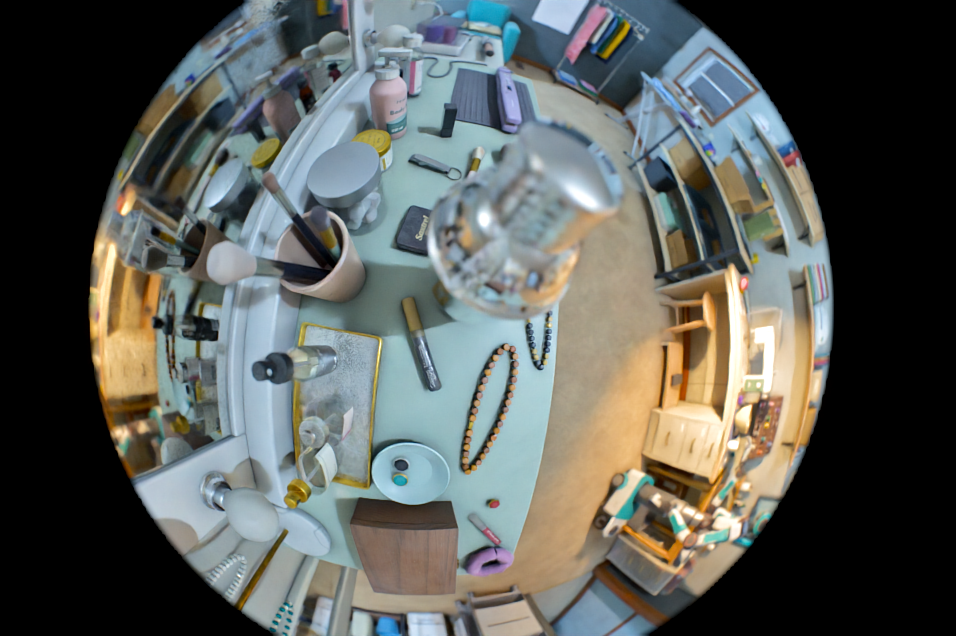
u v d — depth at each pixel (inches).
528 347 11.56
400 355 10.34
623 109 73.38
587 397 44.39
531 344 11.32
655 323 52.42
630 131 72.73
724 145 23.88
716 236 38.70
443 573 6.43
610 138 64.39
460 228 3.45
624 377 47.29
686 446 31.00
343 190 7.14
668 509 20.52
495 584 31.80
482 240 3.28
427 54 15.77
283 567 5.30
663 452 37.85
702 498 19.17
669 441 37.38
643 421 47.26
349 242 6.99
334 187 7.09
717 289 38.79
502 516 9.84
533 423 11.03
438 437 10.06
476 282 3.80
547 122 2.09
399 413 9.91
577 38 39.19
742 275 30.40
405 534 6.72
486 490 9.99
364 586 25.07
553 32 42.23
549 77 66.70
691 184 40.55
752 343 25.24
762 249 20.51
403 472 9.22
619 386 46.63
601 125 65.28
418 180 11.80
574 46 43.46
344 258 6.67
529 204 2.40
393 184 11.49
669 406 45.66
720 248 37.48
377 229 10.96
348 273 7.61
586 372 45.13
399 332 10.48
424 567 6.37
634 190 60.38
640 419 47.07
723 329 37.45
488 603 25.87
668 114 45.39
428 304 10.92
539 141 1.97
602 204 2.02
